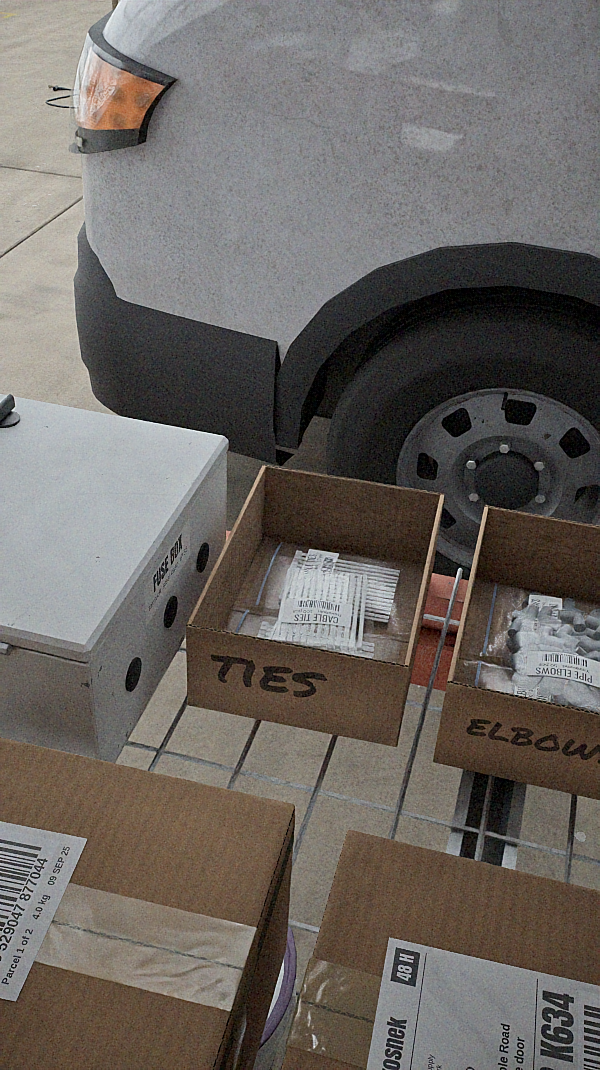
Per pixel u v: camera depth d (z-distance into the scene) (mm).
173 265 2043
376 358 1977
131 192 1998
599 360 1836
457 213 1749
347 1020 518
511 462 2019
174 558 878
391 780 1914
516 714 798
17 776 633
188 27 1761
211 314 2069
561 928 565
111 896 570
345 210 1821
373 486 1015
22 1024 511
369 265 1862
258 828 609
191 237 1987
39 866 583
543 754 814
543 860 1787
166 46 1799
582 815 1868
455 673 897
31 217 4119
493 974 542
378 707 840
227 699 875
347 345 2304
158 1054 501
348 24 1646
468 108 1647
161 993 526
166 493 880
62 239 3949
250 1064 627
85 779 633
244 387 2117
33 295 3535
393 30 1625
